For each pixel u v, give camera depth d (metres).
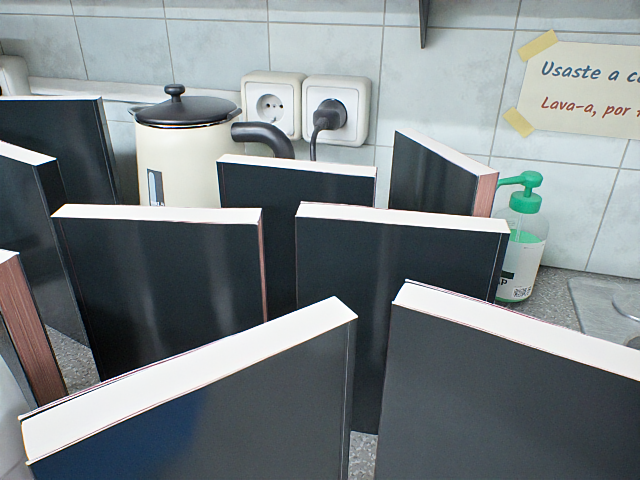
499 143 0.594
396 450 0.282
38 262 0.482
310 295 0.351
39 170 0.408
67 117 0.628
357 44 0.586
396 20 0.561
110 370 0.386
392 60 0.584
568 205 0.606
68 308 0.491
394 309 0.237
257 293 0.337
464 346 0.227
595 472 0.220
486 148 0.602
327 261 0.334
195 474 0.207
